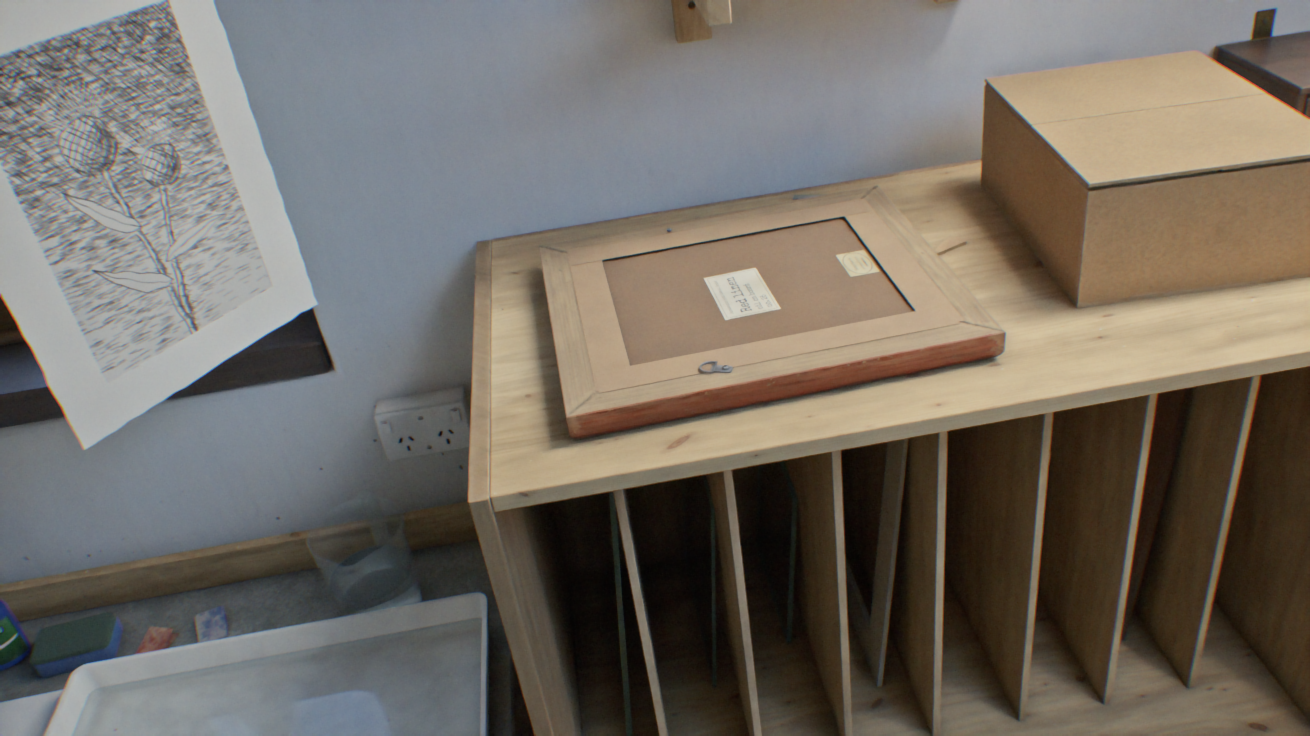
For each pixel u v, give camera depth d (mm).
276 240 1099
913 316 999
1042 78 1200
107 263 953
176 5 958
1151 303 1030
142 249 978
